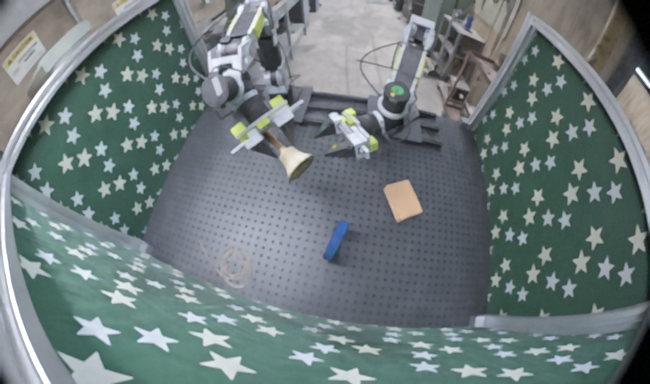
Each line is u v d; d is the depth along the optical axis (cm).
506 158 52.6
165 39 52.2
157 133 65.0
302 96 85.0
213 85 32.4
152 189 67.6
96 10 43.7
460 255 55.8
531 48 30.5
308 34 291.5
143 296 22.1
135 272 31.5
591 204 15.8
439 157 71.8
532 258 33.7
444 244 58.0
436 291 52.0
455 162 70.5
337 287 55.5
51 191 24.9
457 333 37.6
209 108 90.6
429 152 72.9
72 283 11.2
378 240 60.5
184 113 77.4
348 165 72.1
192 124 84.6
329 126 50.5
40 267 7.8
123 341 9.4
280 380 14.1
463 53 181.0
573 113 20.4
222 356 15.8
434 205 63.9
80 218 33.7
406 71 45.2
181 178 74.2
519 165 45.4
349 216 64.4
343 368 19.3
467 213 61.5
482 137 69.0
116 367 6.0
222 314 31.1
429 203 64.3
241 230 64.2
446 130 77.7
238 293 55.7
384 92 39.4
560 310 17.5
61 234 20.6
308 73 236.4
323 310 52.9
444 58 240.8
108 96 38.9
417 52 41.5
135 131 54.1
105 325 9.7
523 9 70.5
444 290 51.8
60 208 26.6
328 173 71.2
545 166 33.3
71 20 30.8
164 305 23.2
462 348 24.9
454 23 170.6
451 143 74.5
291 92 80.9
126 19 30.4
